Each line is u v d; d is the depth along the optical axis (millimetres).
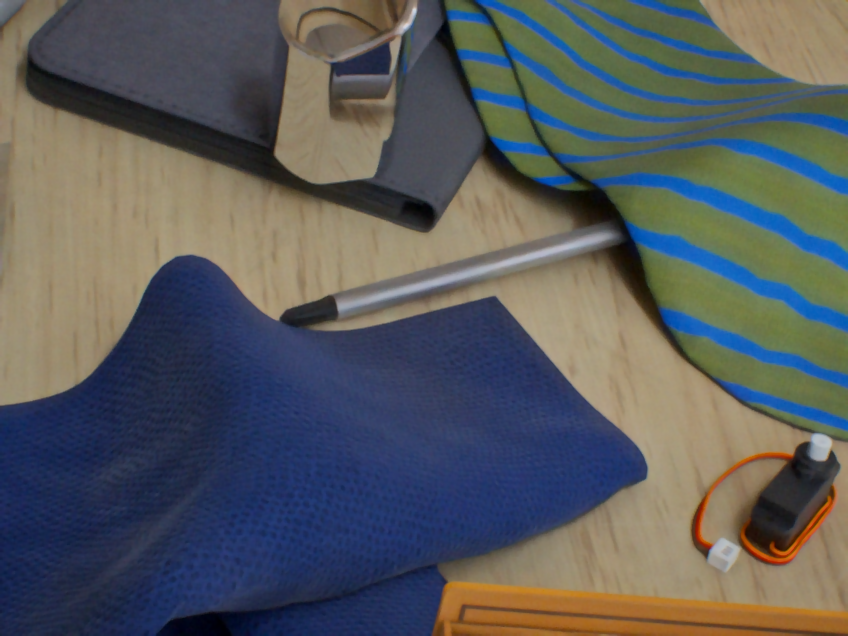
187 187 516
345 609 396
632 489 459
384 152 509
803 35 621
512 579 433
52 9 567
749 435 480
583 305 506
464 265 495
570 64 569
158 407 428
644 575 440
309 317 480
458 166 525
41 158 516
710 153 515
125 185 513
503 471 433
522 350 487
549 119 548
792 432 483
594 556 442
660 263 503
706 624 308
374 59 485
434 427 446
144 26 548
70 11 548
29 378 455
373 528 393
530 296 505
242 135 518
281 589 377
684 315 499
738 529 455
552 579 435
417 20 567
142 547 377
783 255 509
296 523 378
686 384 490
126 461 423
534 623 307
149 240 498
